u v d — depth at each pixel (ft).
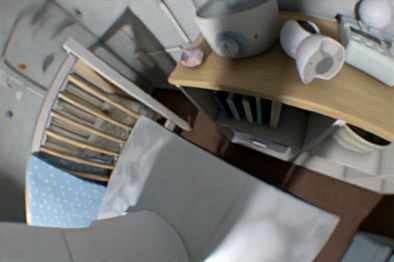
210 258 0.386
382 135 0.261
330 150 1.042
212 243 0.414
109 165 1.758
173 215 0.531
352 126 0.836
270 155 2.377
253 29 0.545
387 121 0.232
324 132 0.675
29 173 0.625
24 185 1.226
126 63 3.593
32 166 0.676
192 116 3.566
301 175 1.965
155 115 2.459
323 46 0.345
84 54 1.026
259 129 1.524
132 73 3.900
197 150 0.604
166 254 0.368
